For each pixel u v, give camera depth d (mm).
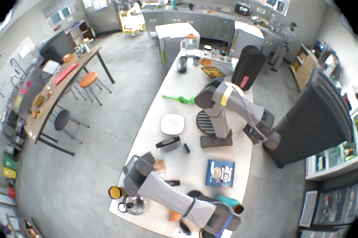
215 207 254
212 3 1879
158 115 836
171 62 1456
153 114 841
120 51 2553
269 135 371
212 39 2637
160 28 1288
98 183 1335
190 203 255
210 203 285
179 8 1859
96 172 1397
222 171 634
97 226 1073
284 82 1996
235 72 816
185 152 725
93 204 1208
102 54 2603
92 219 1111
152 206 598
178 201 253
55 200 1155
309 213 740
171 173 677
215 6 1923
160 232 529
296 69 2065
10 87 1022
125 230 1083
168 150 734
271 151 1312
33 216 866
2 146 909
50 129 1716
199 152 722
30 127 871
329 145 470
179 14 2081
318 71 524
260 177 1290
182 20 2213
